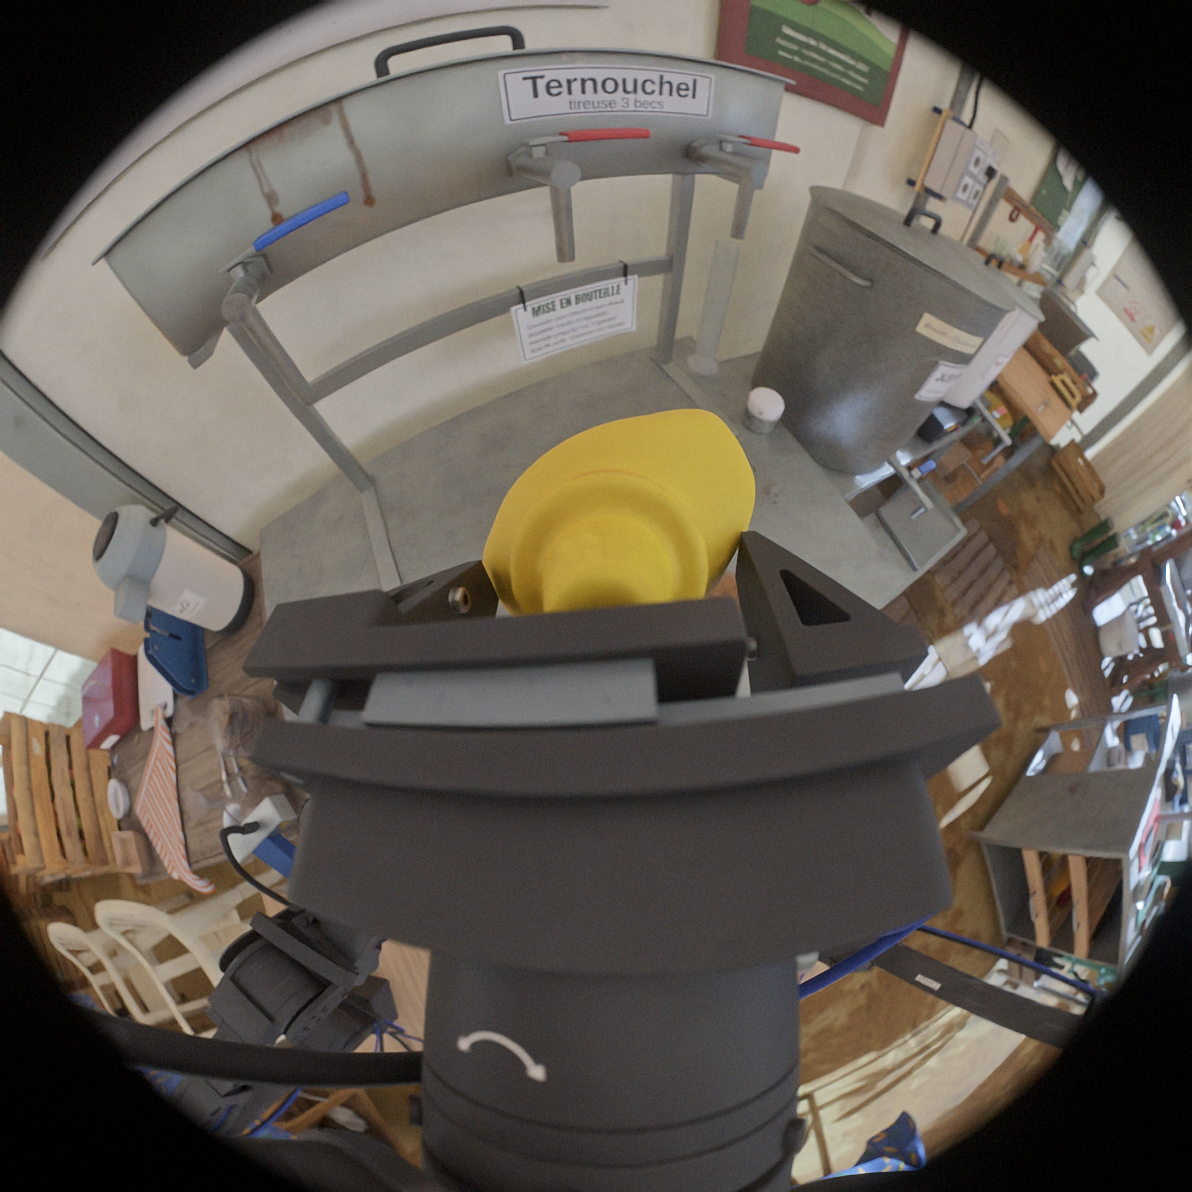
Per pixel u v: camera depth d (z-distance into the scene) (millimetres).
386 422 690
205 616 505
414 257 427
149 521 359
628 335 768
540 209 434
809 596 82
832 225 336
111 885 854
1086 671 1136
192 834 452
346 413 618
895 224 291
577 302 472
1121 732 947
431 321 408
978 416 735
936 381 426
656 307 721
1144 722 771
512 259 504
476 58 90
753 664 96
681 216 382
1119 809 363
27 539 237
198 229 104
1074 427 1420
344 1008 312
